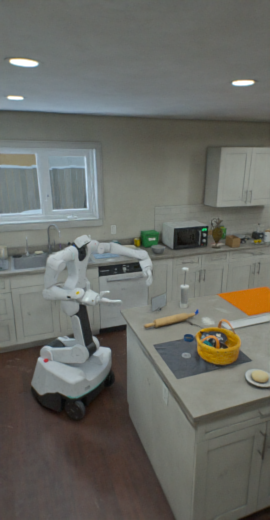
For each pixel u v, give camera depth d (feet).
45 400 9.569
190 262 13.732
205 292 14.669
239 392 5.927
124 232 14.558
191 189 15.099
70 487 7.582
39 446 8.582
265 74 5.482
